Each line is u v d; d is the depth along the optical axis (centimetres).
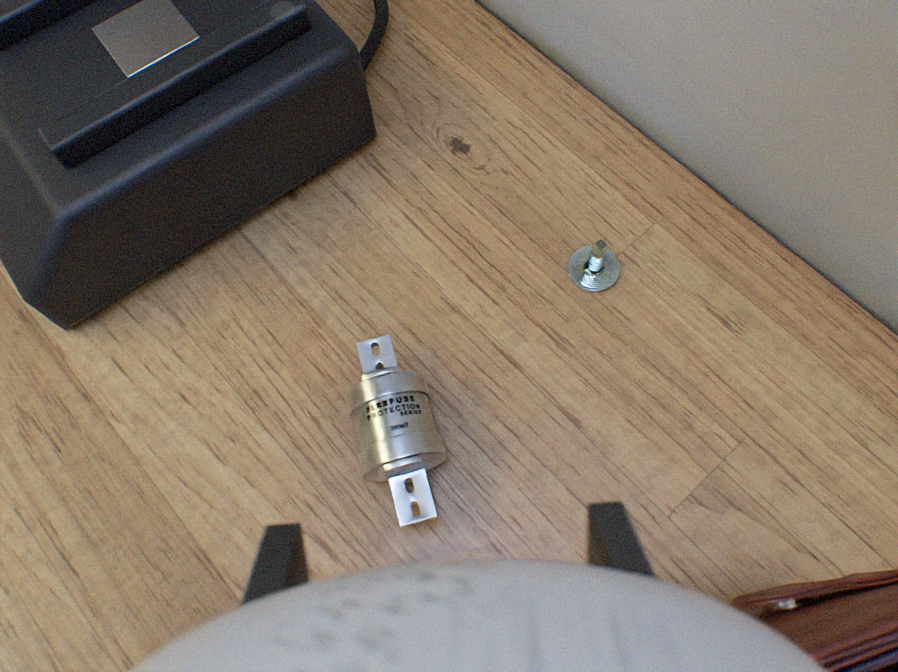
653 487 25.6
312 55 26.3
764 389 26.8
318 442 26.8
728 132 29.8
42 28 27.3
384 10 33.1
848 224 28.0
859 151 25.4
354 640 5.1
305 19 26.2
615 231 29.6
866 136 24.8
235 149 26.5
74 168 24.8
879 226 26.9
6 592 25.2
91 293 27.5
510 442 26.4
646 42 30.1
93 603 25.0
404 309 28.7
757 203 31.2
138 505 26.2
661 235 29.4
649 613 5.5
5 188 26.0
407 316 28.5
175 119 25.4
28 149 25.2
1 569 25.5
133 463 26.8
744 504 25.2
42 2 26.6
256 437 26.9
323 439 26.8
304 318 28.7
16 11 26.3
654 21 28.9
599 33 32.0
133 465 26.7
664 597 5.8
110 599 25.0
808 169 27.8
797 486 25.4
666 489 25.6
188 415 27.4
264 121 26.3
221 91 25.8
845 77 23.9
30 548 25.8
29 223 25.2
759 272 28.6
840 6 22.5
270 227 30.4
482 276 29.1
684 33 28.1
